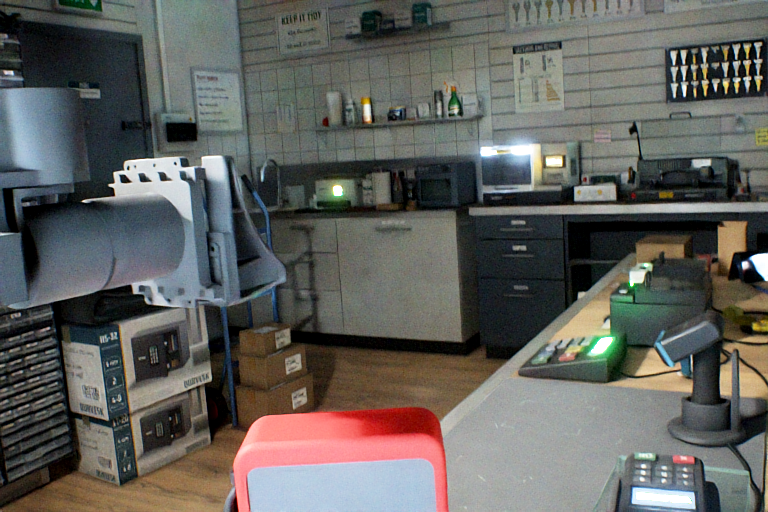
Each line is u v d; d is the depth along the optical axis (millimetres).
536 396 1287
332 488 495
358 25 4805
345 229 4577
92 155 4241
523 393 1306
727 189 3645
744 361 1404
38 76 3918
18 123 389
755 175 3986
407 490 495
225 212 489
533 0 4378
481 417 1206
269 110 5371
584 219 3892
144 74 4564
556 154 4107
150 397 2983
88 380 2849
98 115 4275
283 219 4780
